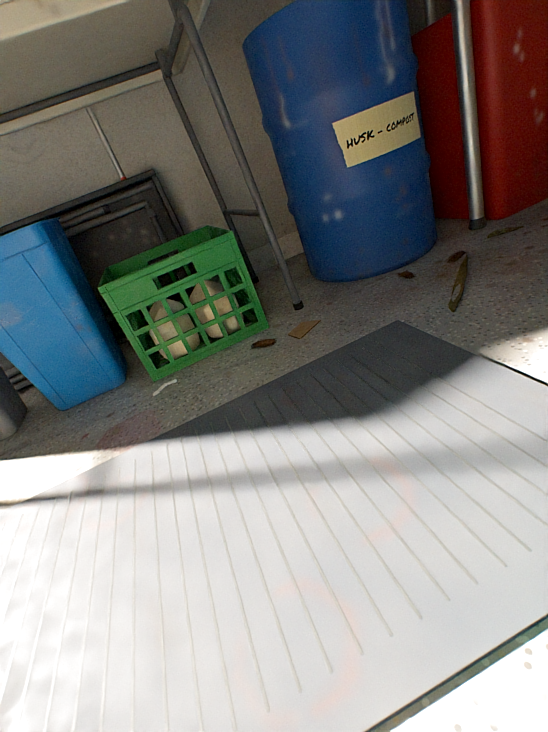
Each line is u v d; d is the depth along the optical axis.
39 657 0.432
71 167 1.240
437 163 1.237
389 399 0.606
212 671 0.360
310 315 1.008
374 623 0.348
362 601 0.368
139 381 1.018
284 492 0.516
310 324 0.951
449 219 1.305
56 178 1.238
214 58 1.255
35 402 1.148
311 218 1.068
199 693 0.348
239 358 0.931
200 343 1.084
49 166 1.221
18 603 0.508
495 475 0.433
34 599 0.505
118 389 1.020
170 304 1.124
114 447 0.775
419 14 1.406
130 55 1.027
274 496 0.516
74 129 1.206
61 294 0.885
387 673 0.315
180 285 0.914
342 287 1.102
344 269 1.097
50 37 0.773
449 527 0.400
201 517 0.528
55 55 0.859
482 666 0.303
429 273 0.980
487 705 0.283
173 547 0.500
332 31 0.813
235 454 0.619
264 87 0.944
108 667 0.396
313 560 0.420
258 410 0.703
